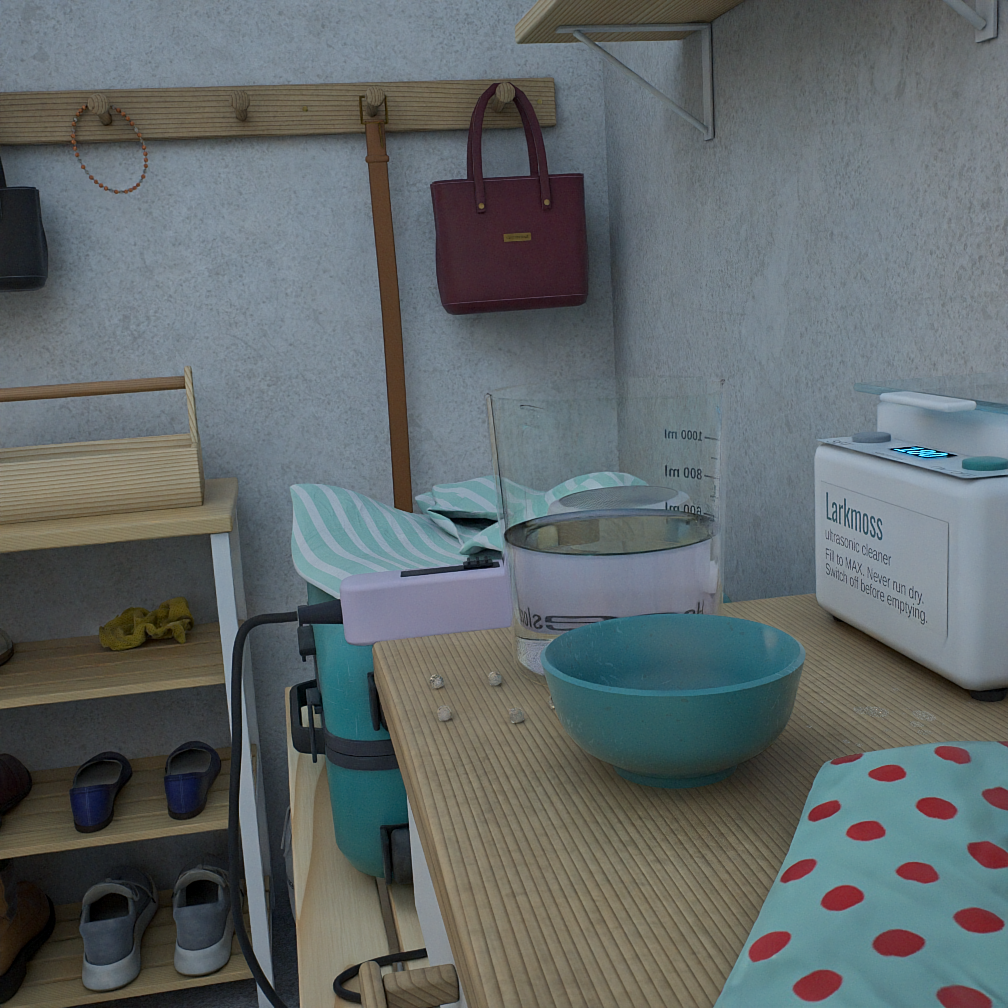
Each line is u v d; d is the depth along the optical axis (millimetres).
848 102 1081
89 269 1719
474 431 1866
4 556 1761
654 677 502
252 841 1543
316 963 872
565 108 1812
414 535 1174
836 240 1127
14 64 1657
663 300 1633
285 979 1678
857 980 288
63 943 1692
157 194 1720
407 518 1206
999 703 509
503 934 351
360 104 1702
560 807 433
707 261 1458
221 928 1623
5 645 1667
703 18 1353
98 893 1633
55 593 1784
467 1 1759
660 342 1661
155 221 1726
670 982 322
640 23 1360
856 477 584
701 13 1326
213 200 1736
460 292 1720
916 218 987
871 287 1070
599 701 422
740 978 306
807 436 1227
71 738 1824
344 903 956
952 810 353
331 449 1828
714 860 388
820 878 332
